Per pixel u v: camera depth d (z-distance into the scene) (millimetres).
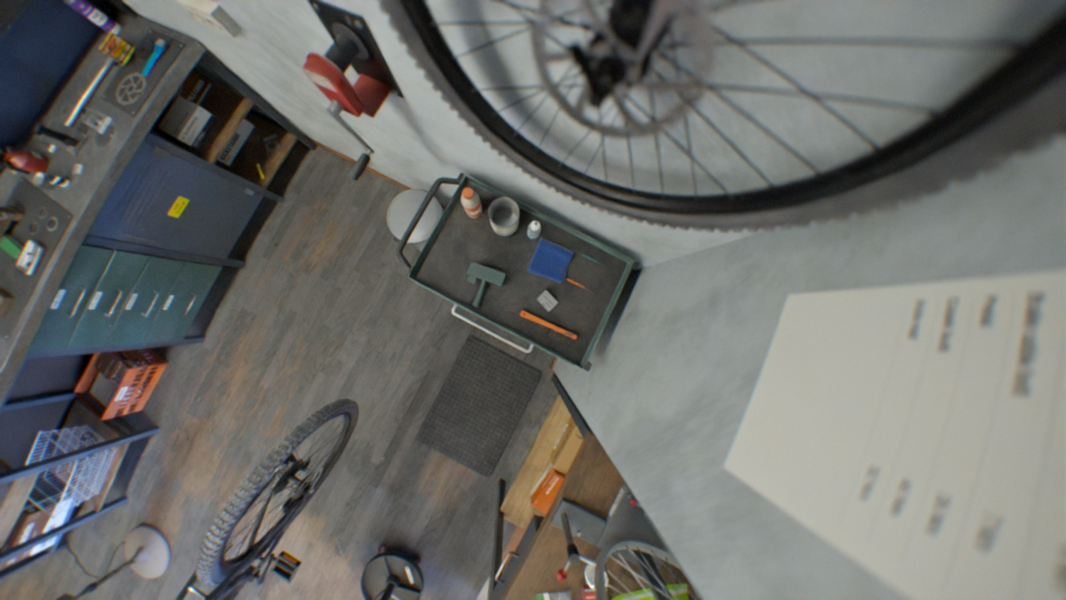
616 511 790
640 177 575
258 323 1702
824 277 366
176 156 1154
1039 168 190
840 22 215
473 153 857
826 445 271
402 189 1813
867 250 323
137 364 1503
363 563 1545
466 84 422
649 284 933
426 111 749
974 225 223
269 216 1783
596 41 247
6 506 990
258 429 1627
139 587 1485
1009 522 139
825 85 266
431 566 1550
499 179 949
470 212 904
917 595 158
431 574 1544
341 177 1818
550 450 1391
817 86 271
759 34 259
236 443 1614
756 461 336
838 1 204
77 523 1290
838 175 255
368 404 1656
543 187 844
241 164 1646
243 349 1682
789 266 433
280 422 1635
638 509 792
